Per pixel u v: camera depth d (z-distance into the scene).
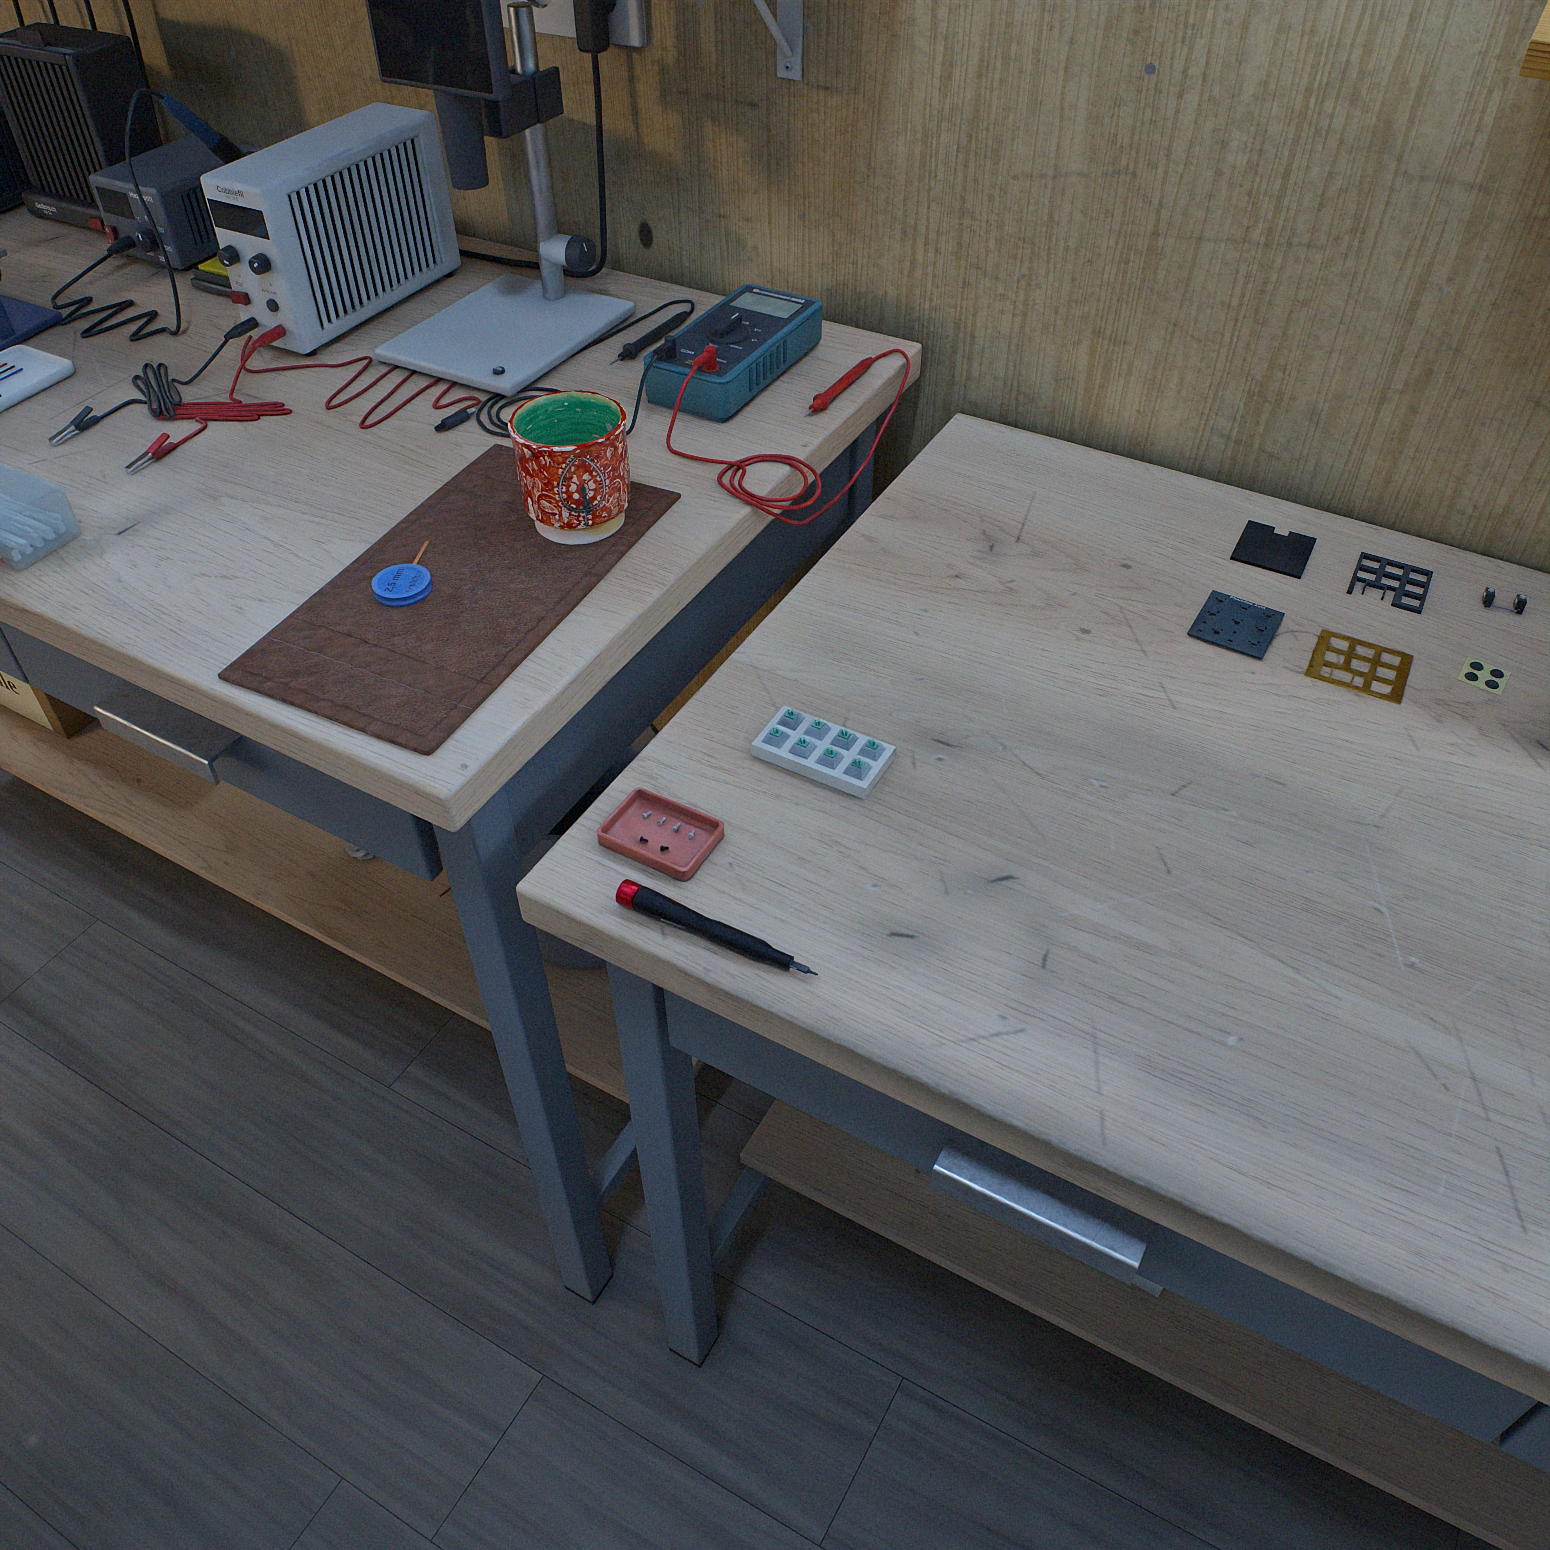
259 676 0.855
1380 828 0.834
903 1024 0.730
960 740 0.898
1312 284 1.002
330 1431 1.323
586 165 1.276
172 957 1.770
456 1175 1.533
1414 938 0.769
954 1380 1.357
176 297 1.207
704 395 1.083
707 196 1.230
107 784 1.762
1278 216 0.984
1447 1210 0.644
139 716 0.968
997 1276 1.257
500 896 0.935
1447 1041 0.717
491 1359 1.377
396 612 0.904
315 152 1.137
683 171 1.225
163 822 1.709
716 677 0.949
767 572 1.165
